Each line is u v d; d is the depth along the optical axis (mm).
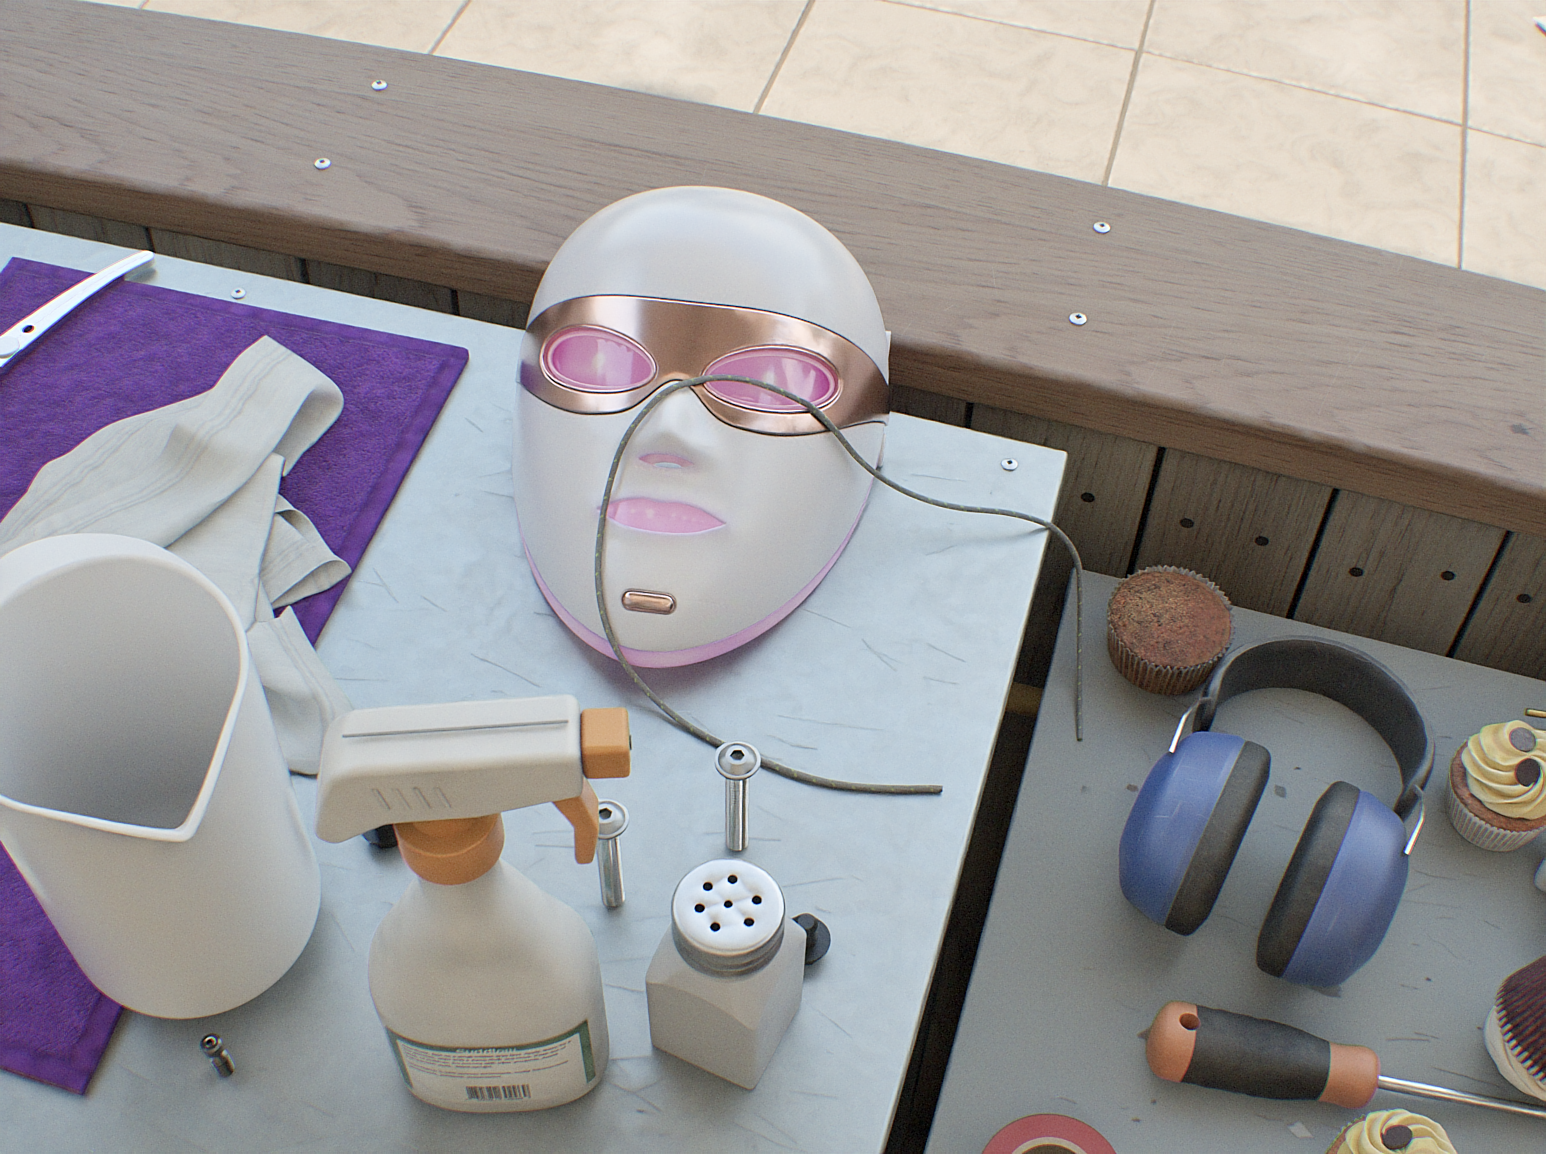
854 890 763
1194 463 967
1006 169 1021
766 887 654
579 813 564
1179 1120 786
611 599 806
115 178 999
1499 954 839
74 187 1011
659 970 668
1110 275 970
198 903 636
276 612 835
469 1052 647
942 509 892
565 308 841
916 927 753
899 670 833
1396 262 988
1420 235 2542
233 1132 685
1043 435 984
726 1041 679
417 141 1022
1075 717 916
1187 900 788
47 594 640
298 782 785
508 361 944
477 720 540
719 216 830
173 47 1076
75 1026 704
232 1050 707
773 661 833
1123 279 969
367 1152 684
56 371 925
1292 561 1002
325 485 883
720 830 779
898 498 895
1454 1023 816
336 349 940
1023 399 941
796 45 2755
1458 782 865
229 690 687
